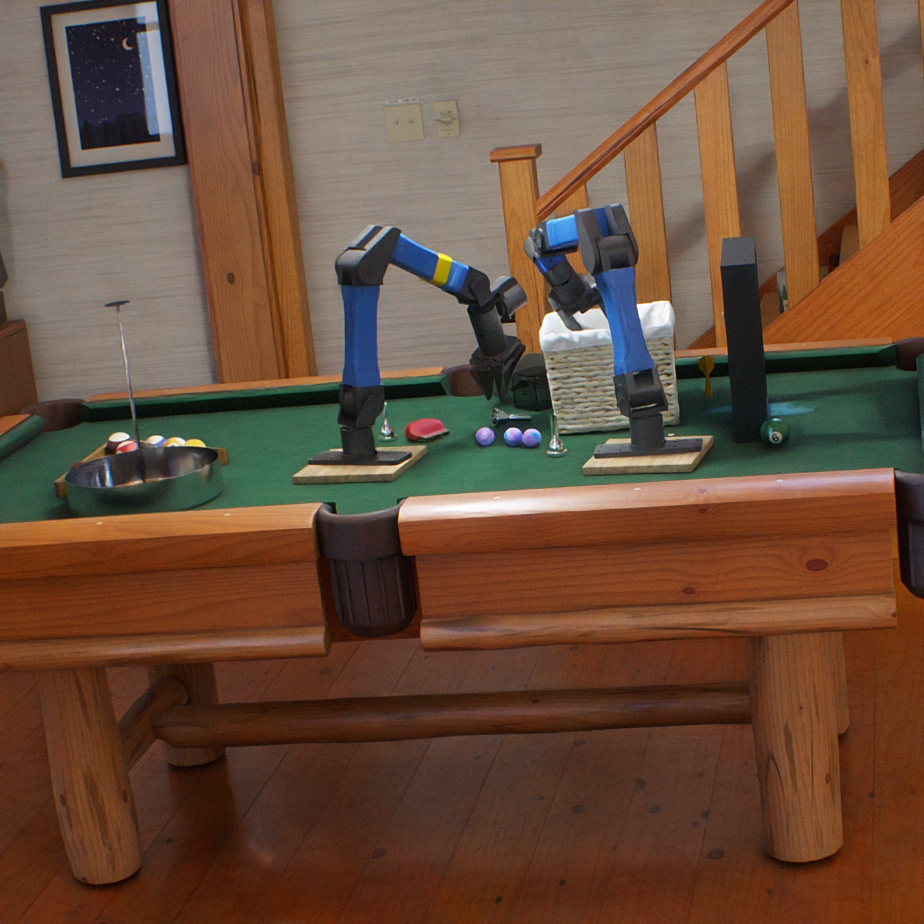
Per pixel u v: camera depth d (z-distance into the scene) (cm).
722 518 365.2
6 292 697.2
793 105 556.0
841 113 652.6
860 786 444.5
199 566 378.5
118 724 449.8
